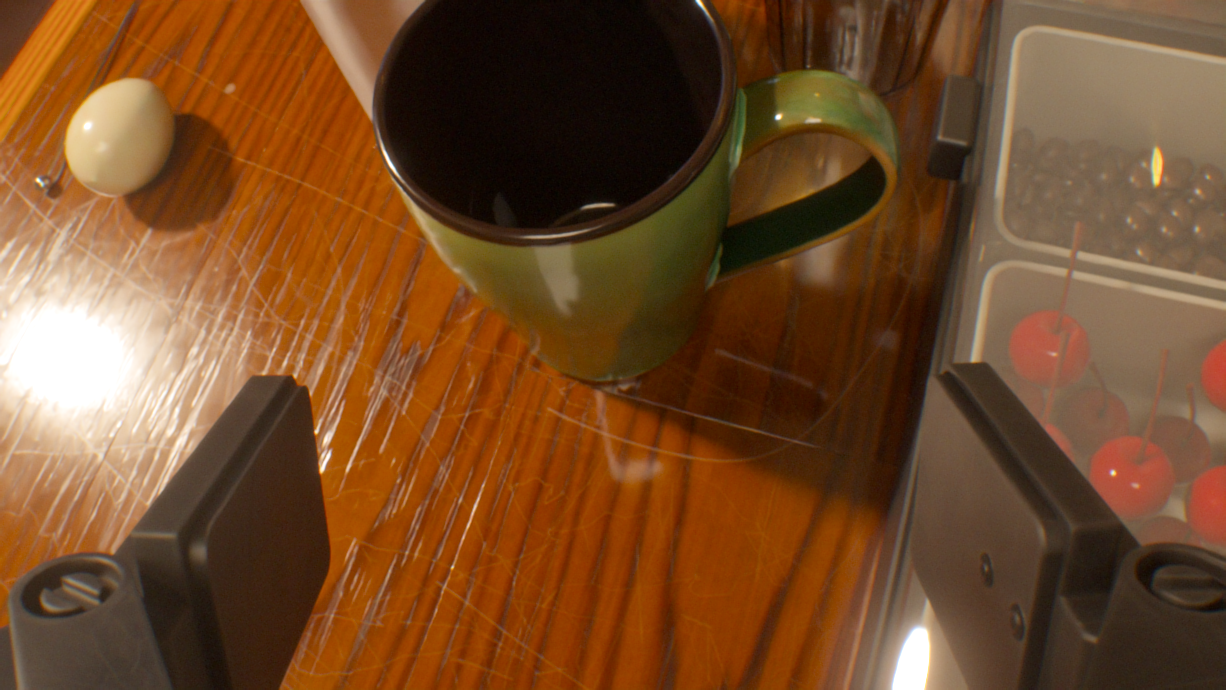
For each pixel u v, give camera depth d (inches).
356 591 11.60
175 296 14.40
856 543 10.80
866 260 12.63
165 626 3.49
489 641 11.01
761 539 11.05
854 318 12.25
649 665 10.54
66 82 17.34
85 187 15.90
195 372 13.65
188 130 16.11
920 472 4.87
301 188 15.01
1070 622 3.24
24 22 80.90
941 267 10.73
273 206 14.93
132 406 13.54
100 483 12.99
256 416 4.53
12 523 12.89
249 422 4.47
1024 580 3.50
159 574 3.62
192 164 15.70
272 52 16.67
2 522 12.92
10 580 12.43
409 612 11.35
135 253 14.97
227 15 17.39
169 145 15.25
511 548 11.55
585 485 11.80
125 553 3.96
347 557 11.85
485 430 12.42
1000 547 3.76
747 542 11.06
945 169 10.40
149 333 14.14
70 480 13.09
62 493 13.01
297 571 4.70
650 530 11.36
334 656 11.22
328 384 13.17
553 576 11.28
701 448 11.76
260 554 4.22
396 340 13.34
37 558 12.54
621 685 10.48
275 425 4.54
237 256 14.57
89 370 14.00
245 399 4.71
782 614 10.55
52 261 15.21
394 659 11.08
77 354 14.18
